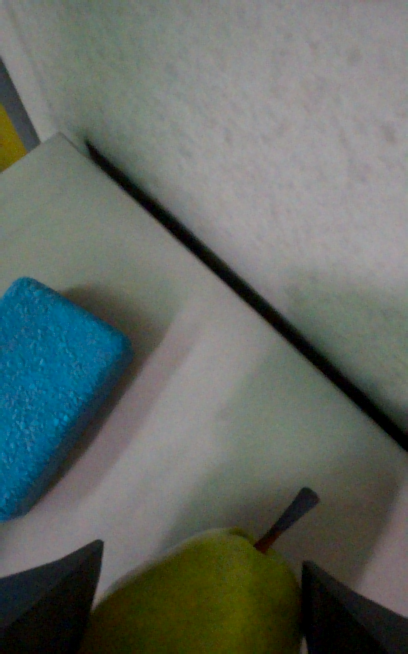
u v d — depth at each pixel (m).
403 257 0.126
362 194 0.120
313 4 0.090
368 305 0.157
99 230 0.226
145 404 0.201
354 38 0.089
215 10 0.111
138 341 0.210
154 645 0.114
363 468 0.194
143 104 0.175
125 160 0.232
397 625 0.095
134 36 0.146
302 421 0.200
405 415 0.198
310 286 0.180
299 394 0.203
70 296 0.215
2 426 0.170
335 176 0.123
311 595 0.130
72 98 0.225
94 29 0.161
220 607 0.118
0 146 0.940
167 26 0.130
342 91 0.101
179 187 0.206
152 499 0.190
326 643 0.114
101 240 0.224
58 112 0.257
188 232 0.239
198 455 0.195
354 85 0.097
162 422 0.199
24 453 0.168
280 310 0.220
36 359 0.178
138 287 0.217
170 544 0.185
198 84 0.139
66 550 0.184
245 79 0.122
